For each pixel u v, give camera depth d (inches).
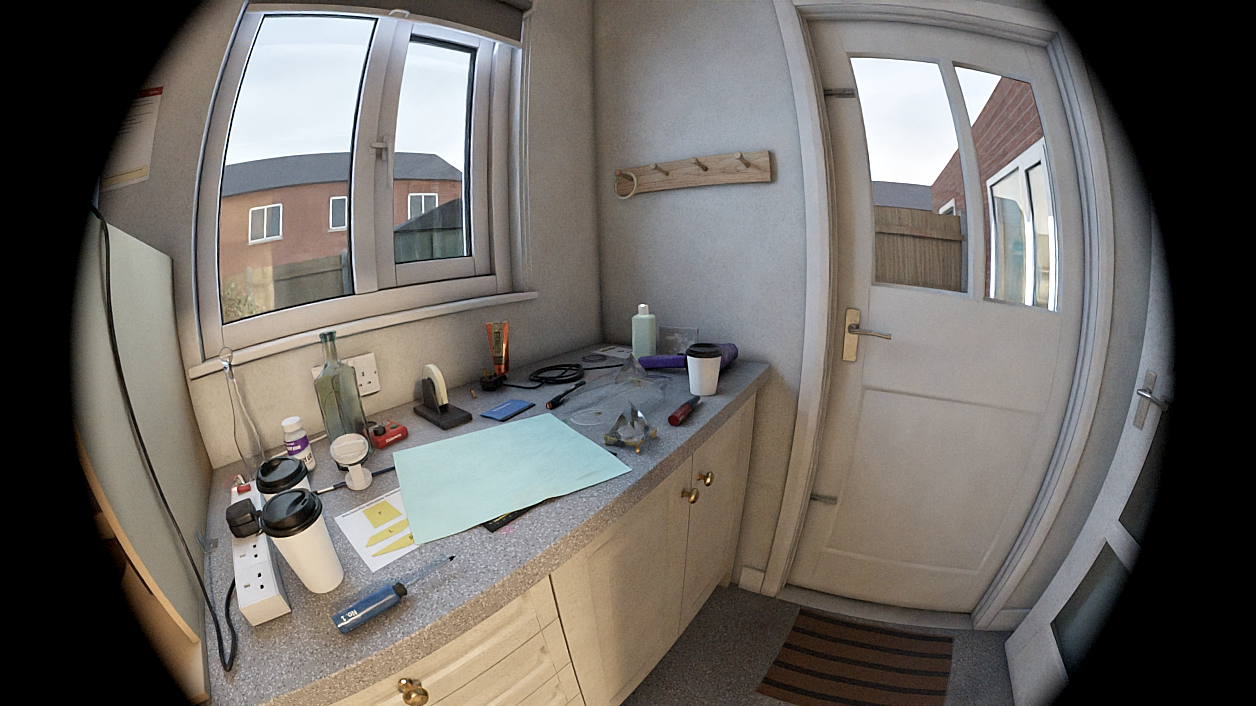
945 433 32.20
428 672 11.08
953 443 31.59
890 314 34.27
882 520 38.47
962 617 28.59
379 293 30.37
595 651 21.85
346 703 7.25
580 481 19.78
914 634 30.50
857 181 32.86
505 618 14.94
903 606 36.32
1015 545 24.15
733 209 39.66
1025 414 24.55
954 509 31.75
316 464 19.74
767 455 43.78
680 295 46.30
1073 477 17.09
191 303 13.66
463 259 38.39
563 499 18.38
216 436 16.17
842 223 35.27
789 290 38.18
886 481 37.71
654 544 26.51
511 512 17.00
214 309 16.65
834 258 35.74
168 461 7.54
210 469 14.76
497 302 38.85
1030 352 23.27
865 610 38.69
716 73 35.66
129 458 3.82
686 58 37.02
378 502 16.85
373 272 29.52
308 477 18.02
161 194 8.69
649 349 42.25
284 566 10.27
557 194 44.28
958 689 17.53
